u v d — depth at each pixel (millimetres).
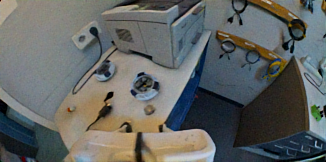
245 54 612
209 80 1056
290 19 220
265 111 562
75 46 407
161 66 432
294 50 308
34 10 142
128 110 339
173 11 249
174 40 294
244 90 857
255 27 434
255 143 505
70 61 409
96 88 413
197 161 83
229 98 1080
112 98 374
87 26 392
